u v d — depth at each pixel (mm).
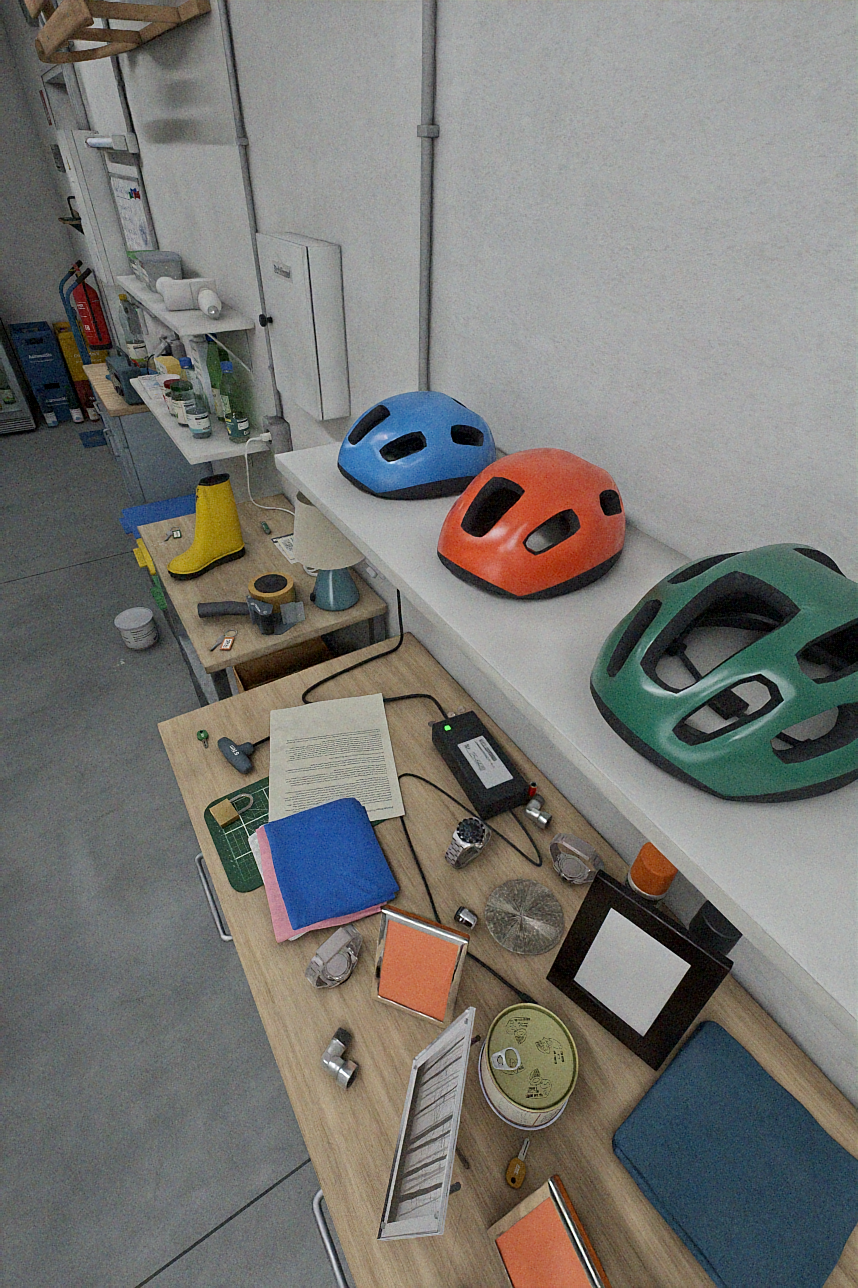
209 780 996
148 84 1665
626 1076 687
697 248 518
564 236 633
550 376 717
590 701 459
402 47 750
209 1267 1174
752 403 521
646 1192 606
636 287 581
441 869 881
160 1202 1245
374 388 1111
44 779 2067
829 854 362
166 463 2547
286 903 808
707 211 501
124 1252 1188
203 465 2636
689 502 609
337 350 1143
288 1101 1382
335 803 937
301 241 1069
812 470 497
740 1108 656
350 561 1268
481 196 717
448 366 888
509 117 644
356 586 1450
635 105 524
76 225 3680
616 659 428
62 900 1738
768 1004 750
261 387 1688
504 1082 629
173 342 2362
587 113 565
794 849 364
